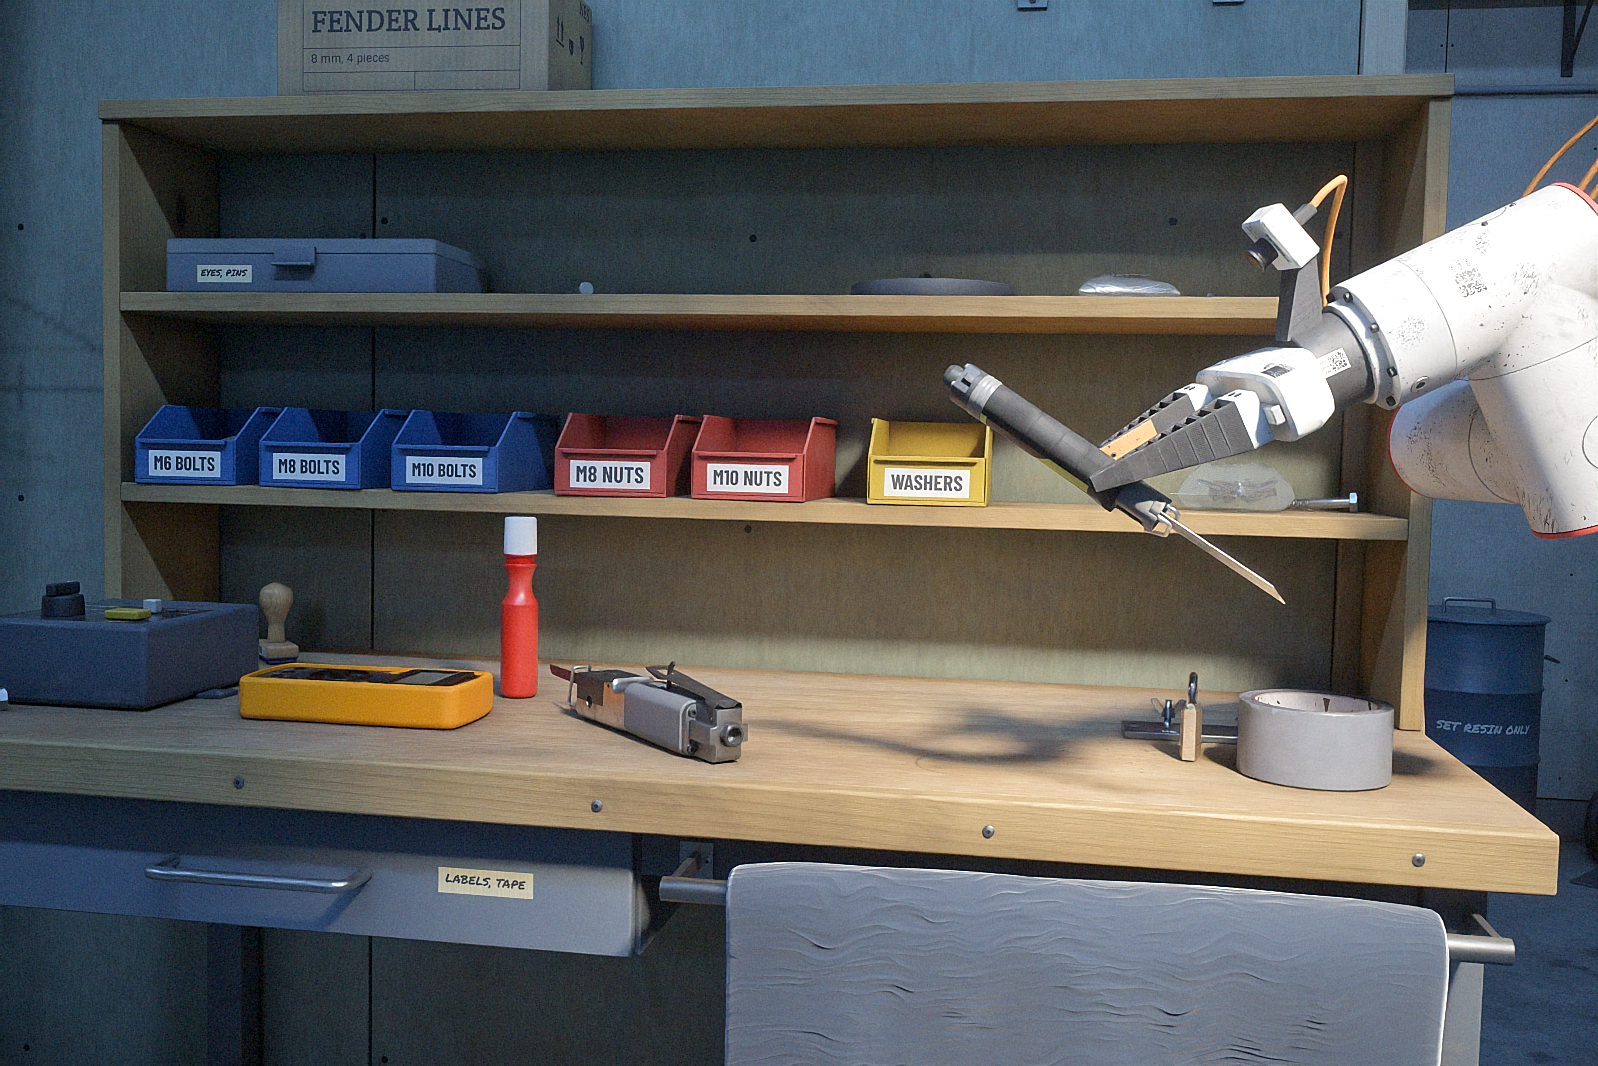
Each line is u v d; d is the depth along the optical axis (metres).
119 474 1.373
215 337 1.521
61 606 1.181
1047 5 1.369
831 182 1.415
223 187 1.522
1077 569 1.396
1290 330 0.824
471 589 1.501
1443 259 0.805
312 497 1.341
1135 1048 0.842
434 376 1.495
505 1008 1.521
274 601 1.412
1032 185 1.383
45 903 1.072
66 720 1.108
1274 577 1.365
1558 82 4.055
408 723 1.102
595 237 1.458
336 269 1.341
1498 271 0.795
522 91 1.282
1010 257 1.390
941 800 0.925
